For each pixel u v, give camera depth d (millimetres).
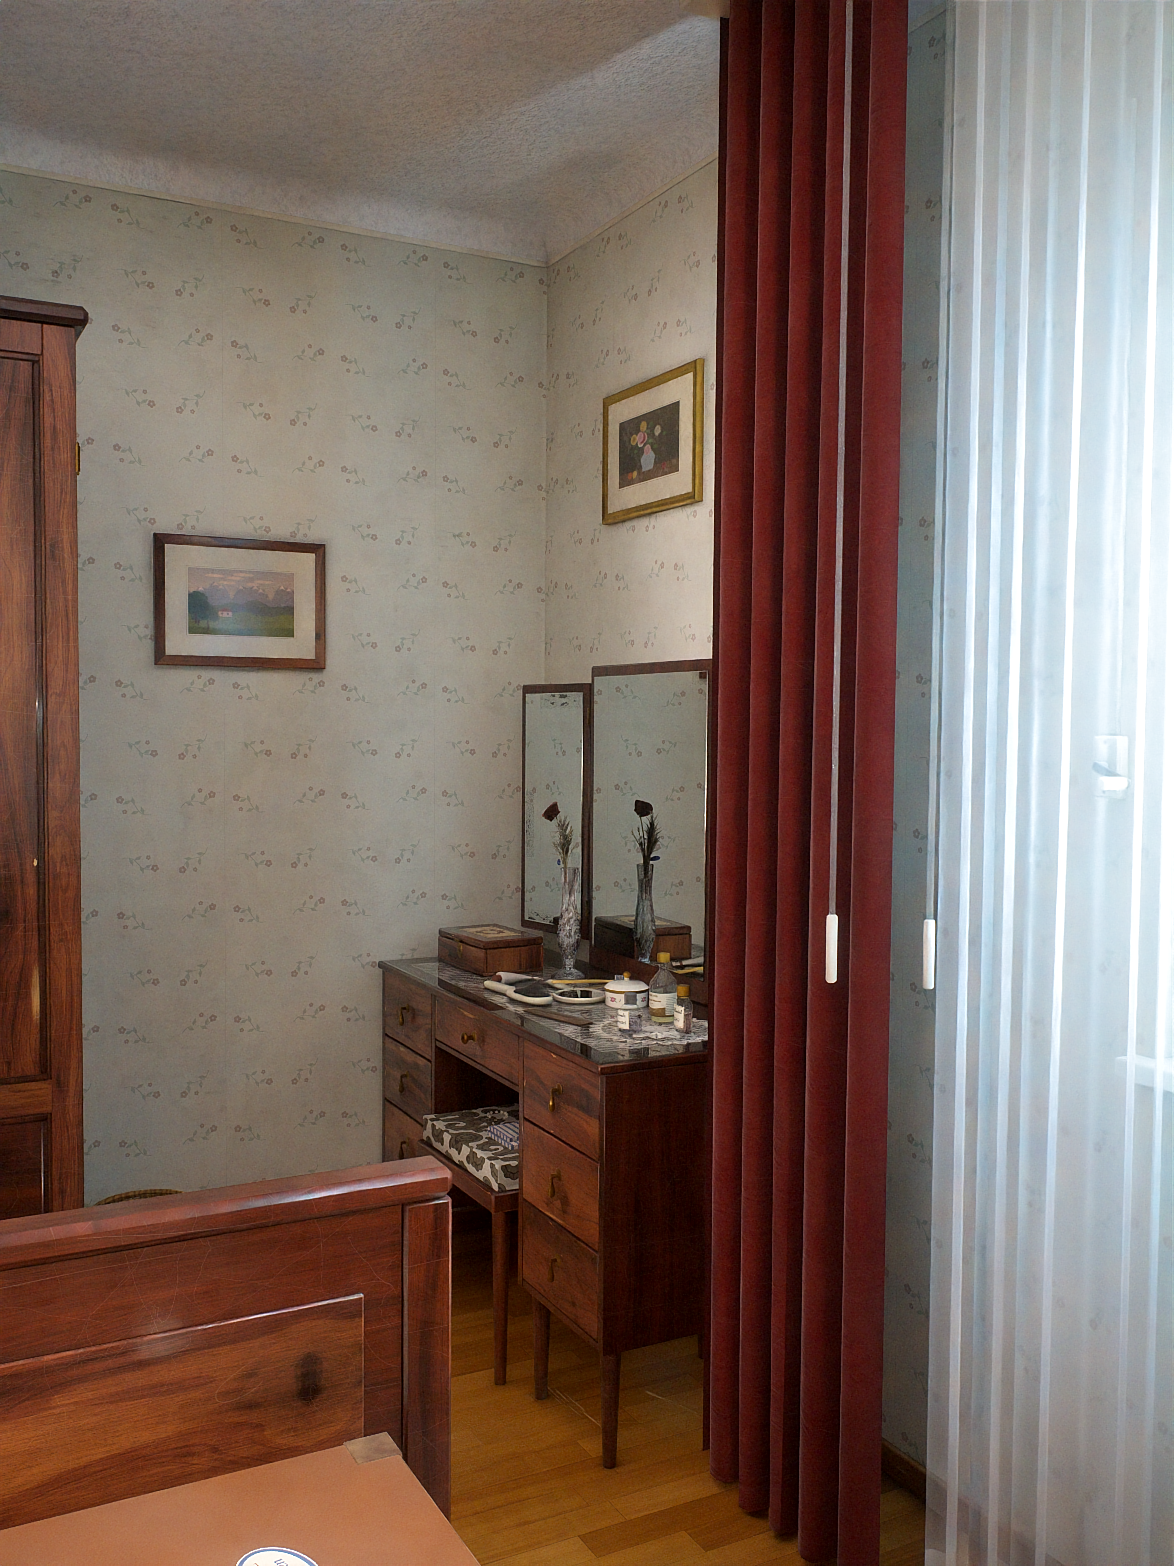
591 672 3272
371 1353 1304
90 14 2446
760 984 2248
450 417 3461
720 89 2356
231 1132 3285
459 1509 2316
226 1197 1236
